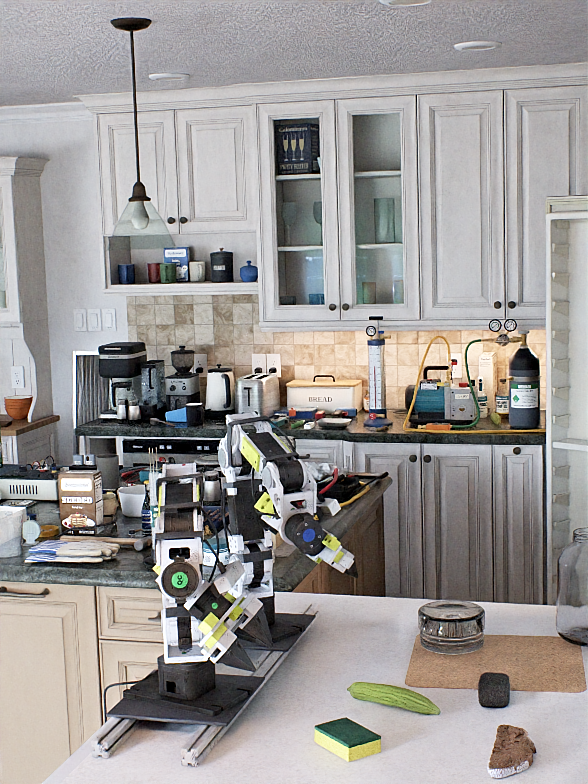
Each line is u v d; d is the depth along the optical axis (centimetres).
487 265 546.1
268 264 571.4
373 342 545.5
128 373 585.2
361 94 548.0
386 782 200.3
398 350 595.2
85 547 342.8
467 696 235.2
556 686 238.2
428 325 556.1
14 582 340.4
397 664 253.2
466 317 550.7
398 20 394.8
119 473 459.5
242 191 575.9
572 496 506.0
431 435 525.5
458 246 547.2
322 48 453.1
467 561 531.5
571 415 501.8
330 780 201.6
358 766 206.5
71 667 340.5
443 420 548.9
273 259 570.1
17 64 470.5
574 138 529.1
